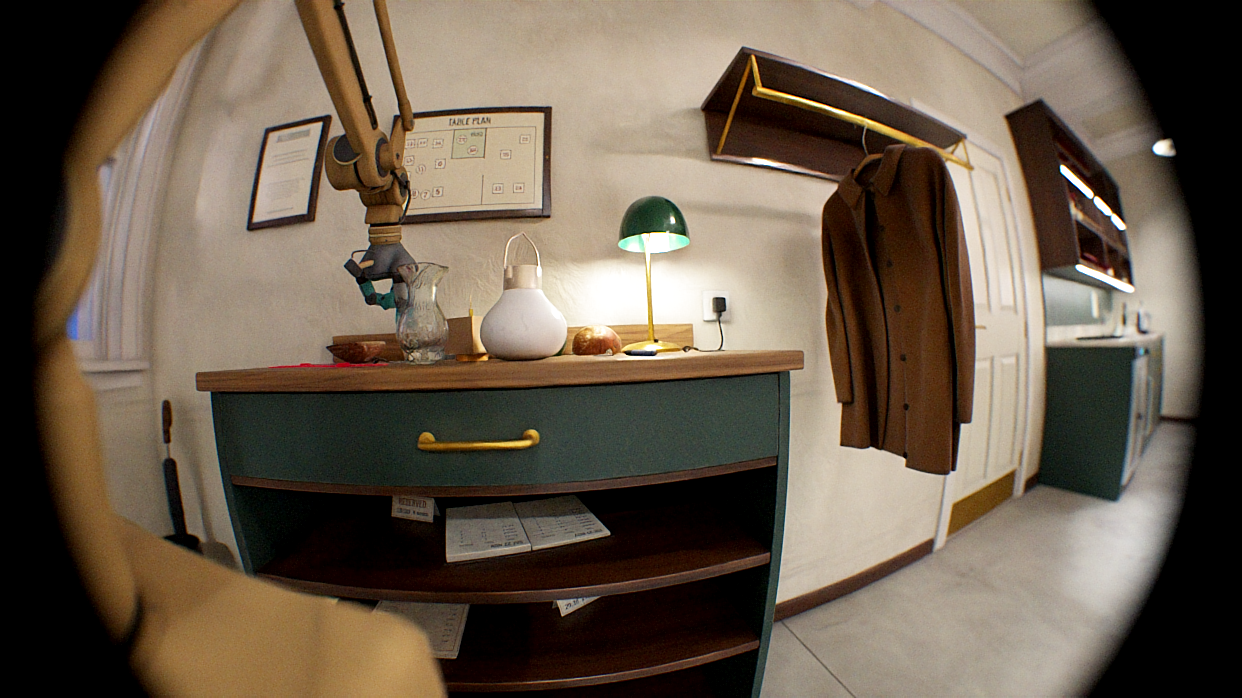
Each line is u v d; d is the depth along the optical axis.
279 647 0.095
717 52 1.073
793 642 0.950
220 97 0.744
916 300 0.733
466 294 0.926
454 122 0.903
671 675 0.796
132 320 0.619
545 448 0.487
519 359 0.561
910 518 1.212
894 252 0.779
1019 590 0.788
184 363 0.741
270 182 0.794
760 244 1.078
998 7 1.113
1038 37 1.158
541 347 0.549
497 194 0.926
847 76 1.187
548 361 0.496
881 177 0.766
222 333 0.777
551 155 0.968
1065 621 0.544
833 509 1.127
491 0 0.932
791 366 0.535
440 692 0.131
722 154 1.039
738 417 0.537
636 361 0.493
